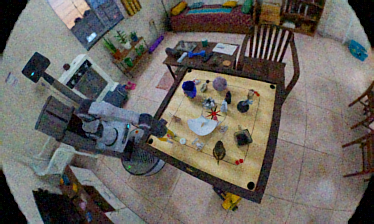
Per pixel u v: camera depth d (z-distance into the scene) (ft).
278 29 3.092
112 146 2.692
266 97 2.538
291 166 3.390
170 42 8.660
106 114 1.477
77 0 3.778
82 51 4.984
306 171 3.136
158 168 4.090
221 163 2.169
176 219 3.528
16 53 2.096
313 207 2.480
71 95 2.130
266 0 6.085
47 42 3.299
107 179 4.795
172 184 4.145
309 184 2.904
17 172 2.011
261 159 2.012
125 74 7.724
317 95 4.151
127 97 6.921
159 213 3.732
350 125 3.059
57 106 1.974
